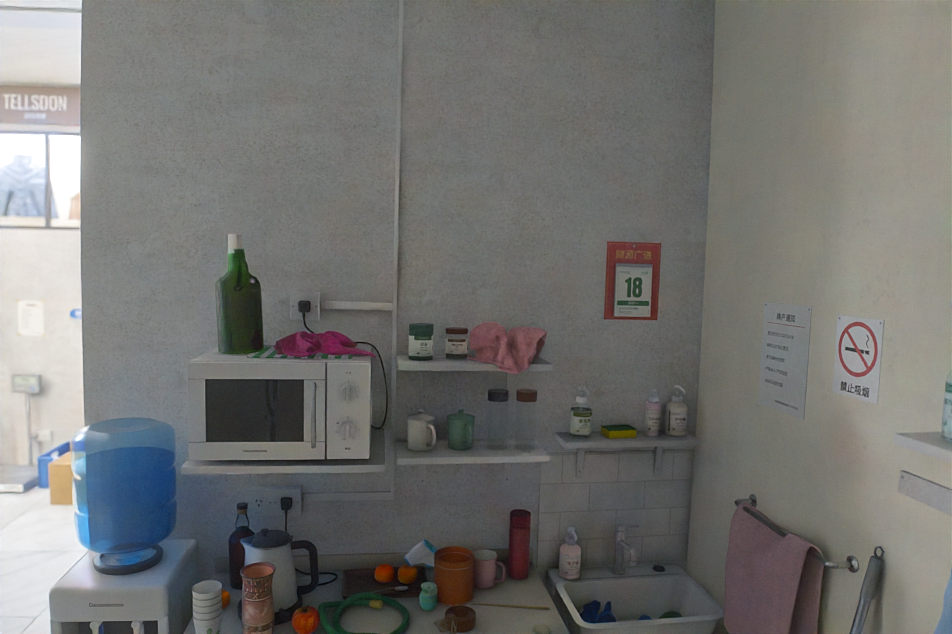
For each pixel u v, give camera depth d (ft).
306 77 6.409
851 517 4.822
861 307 4.777
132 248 6.295
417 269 6.723
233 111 6.333
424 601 6.024
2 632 9.863
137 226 6.286
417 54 6.549
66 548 12.980
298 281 6.557
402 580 6.502
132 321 6.349
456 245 6.762
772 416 5.877
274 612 5.717
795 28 5.570
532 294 6.922
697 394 7.294
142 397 6.420
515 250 6.858
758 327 6.130
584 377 7.081
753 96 6.237
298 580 6.546
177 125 6.266
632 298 7.039
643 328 7.136
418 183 6.655
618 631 6.086
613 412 7.162
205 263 6.409
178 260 6.369
